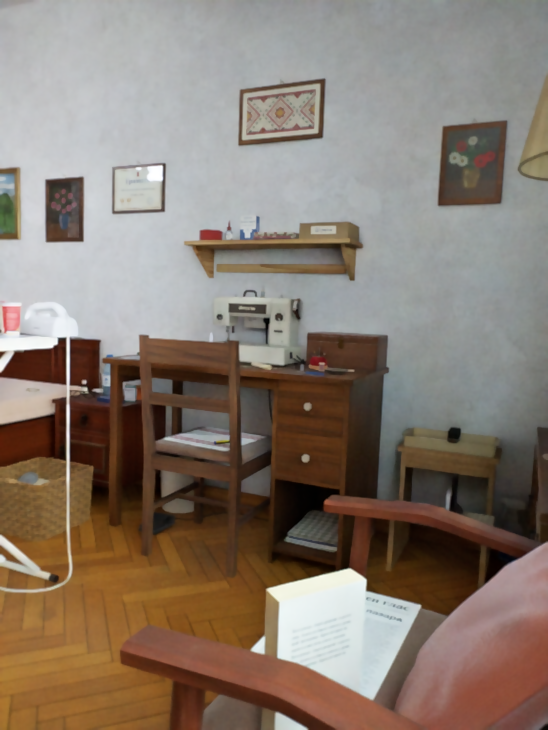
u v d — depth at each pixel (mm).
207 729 752
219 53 2702
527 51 2179
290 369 2225
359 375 2108
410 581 2085
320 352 2366
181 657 636
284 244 2472
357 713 557
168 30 2803
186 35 2765
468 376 2360
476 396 2354
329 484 2064
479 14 2236
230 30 2669
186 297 2883
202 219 2810
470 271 2325
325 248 2566
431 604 1926
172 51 2803
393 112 2398
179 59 2791
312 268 2583
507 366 2296
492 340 2311
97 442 2667
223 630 1725
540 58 2163
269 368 2160
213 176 2766
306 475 2097
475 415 2361
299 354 2442
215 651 644
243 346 2364
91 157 3054
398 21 2361
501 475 2338
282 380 2106
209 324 2841
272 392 2730
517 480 2315
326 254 2566
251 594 1947
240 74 2667
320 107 2509
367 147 2454
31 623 1723
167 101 2837
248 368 2203
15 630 1685
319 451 2068
